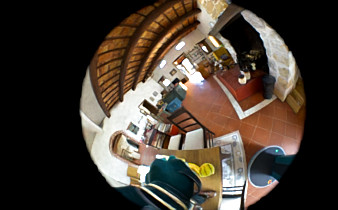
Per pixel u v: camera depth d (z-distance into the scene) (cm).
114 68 84.6
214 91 207.6
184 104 308.9
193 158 40.0
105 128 114.5
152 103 528.1
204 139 79.5
